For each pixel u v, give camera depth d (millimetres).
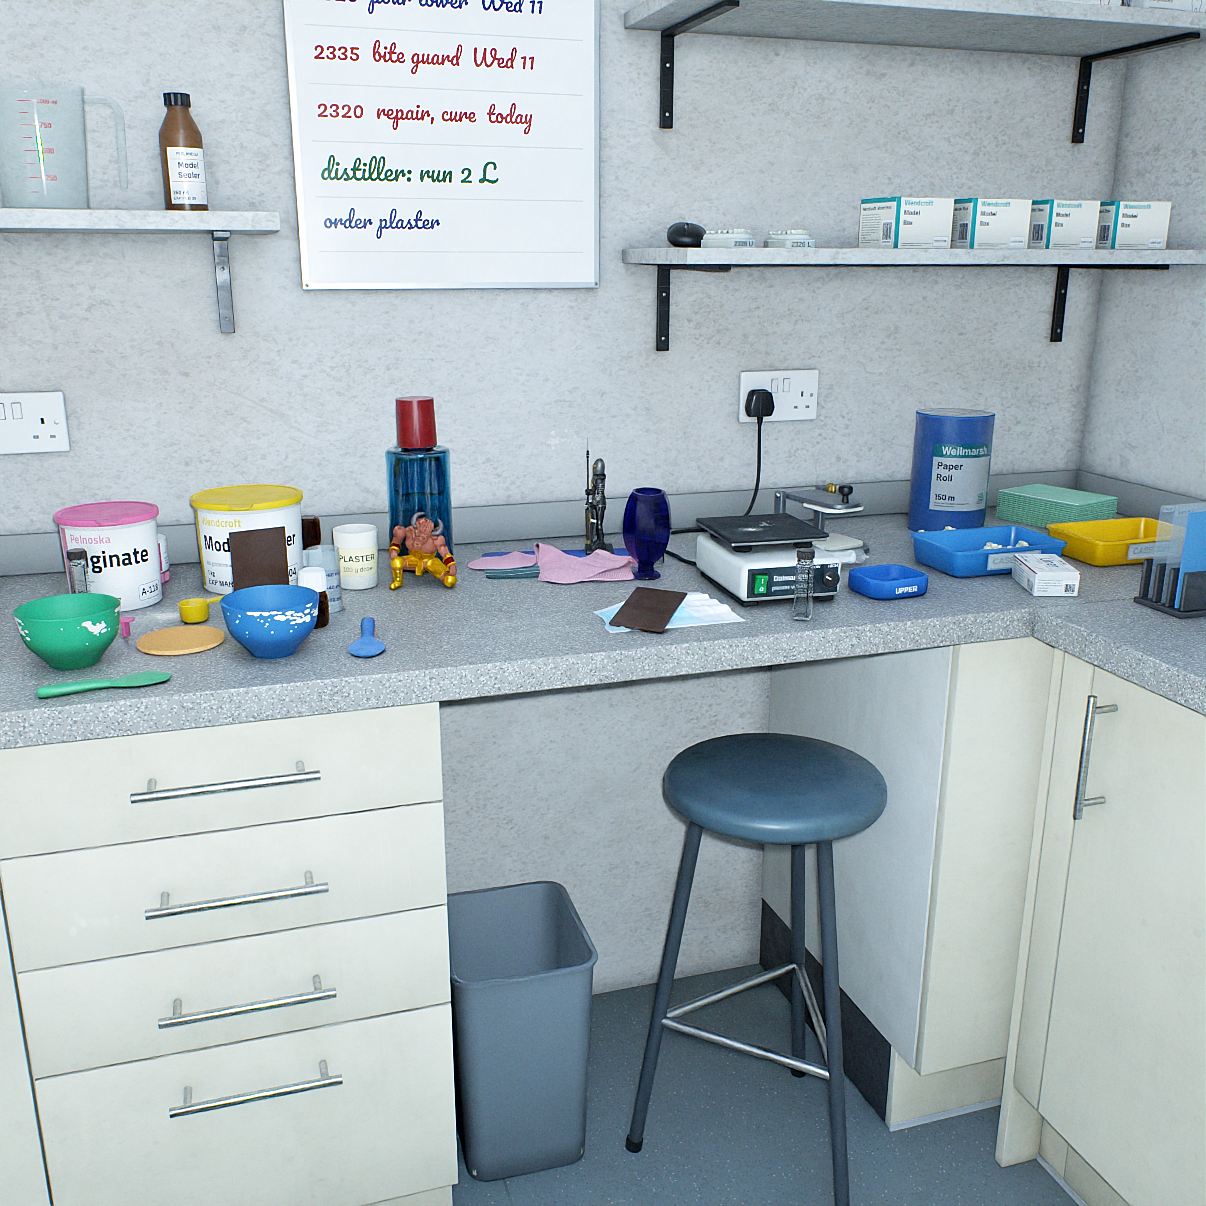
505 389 1885
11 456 1692
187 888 1362
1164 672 1362
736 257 1651
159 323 1704
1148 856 1468
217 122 1656
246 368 1757
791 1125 1916
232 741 1331
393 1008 1488
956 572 1716
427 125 1731
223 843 1360
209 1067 1432
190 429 1756
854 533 2001
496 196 1788
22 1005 1341
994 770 1682
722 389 1998
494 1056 1725
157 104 1628
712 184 1897
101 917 1340
